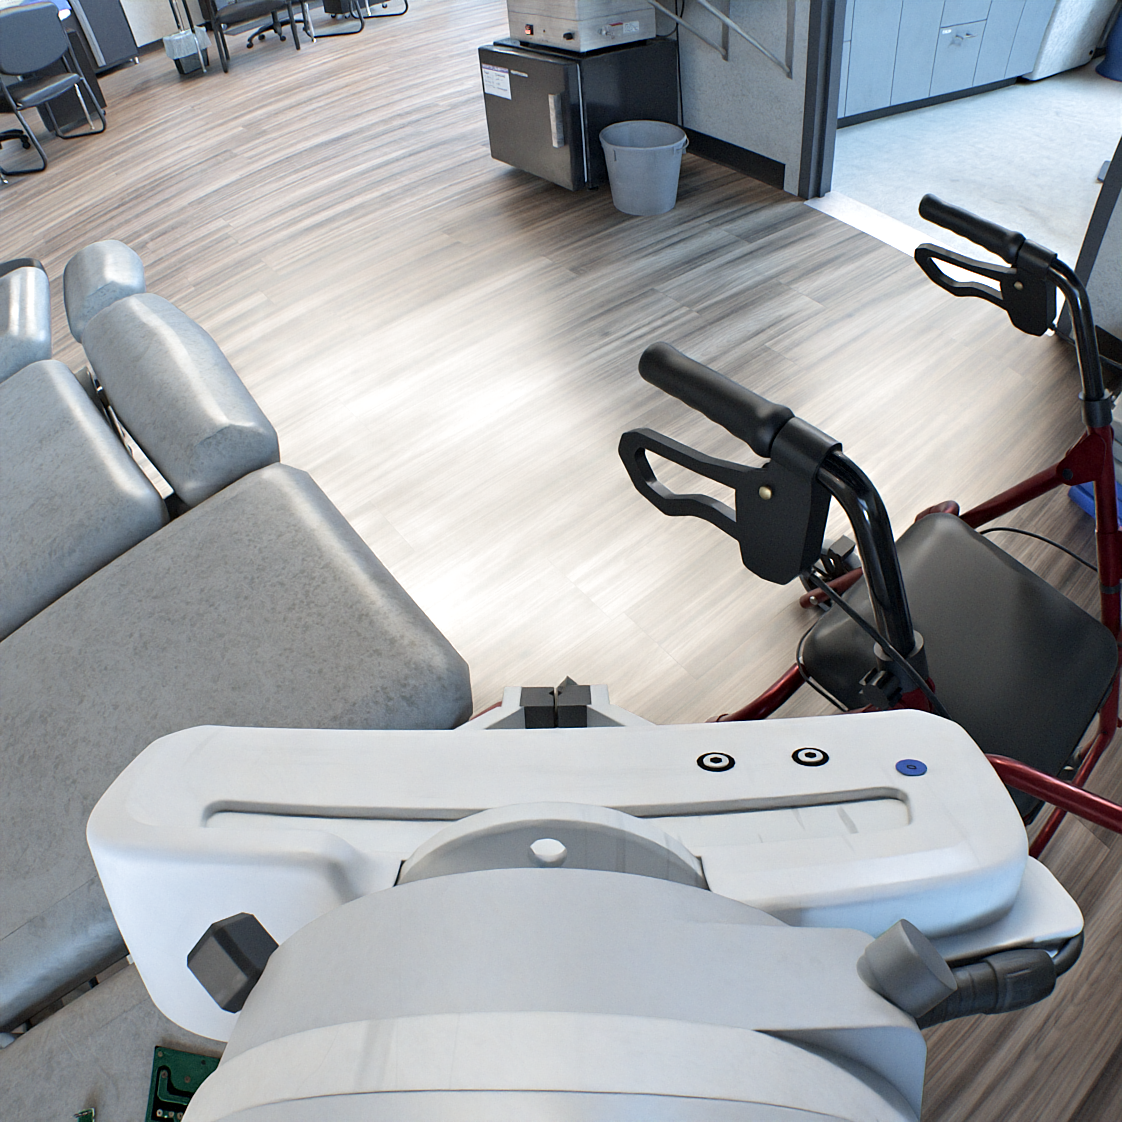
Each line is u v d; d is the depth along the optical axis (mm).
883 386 1723
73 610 685
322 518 736
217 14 4258
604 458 1630
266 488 762
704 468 564
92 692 621
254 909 122
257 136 3259
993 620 755
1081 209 2365
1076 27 3264
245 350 2007
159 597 683
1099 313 1689
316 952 82
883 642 498
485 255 2189
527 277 2091
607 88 2121
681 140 2099
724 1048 61
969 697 705
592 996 68
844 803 153
